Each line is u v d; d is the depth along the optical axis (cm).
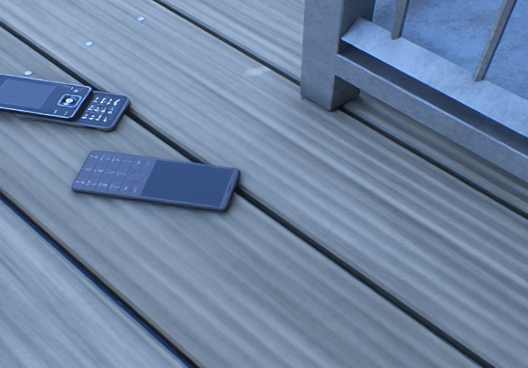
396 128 64.5
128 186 59.3
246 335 51.1
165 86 68.4
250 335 51.1
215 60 70.8
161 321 51.9
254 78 69.0
